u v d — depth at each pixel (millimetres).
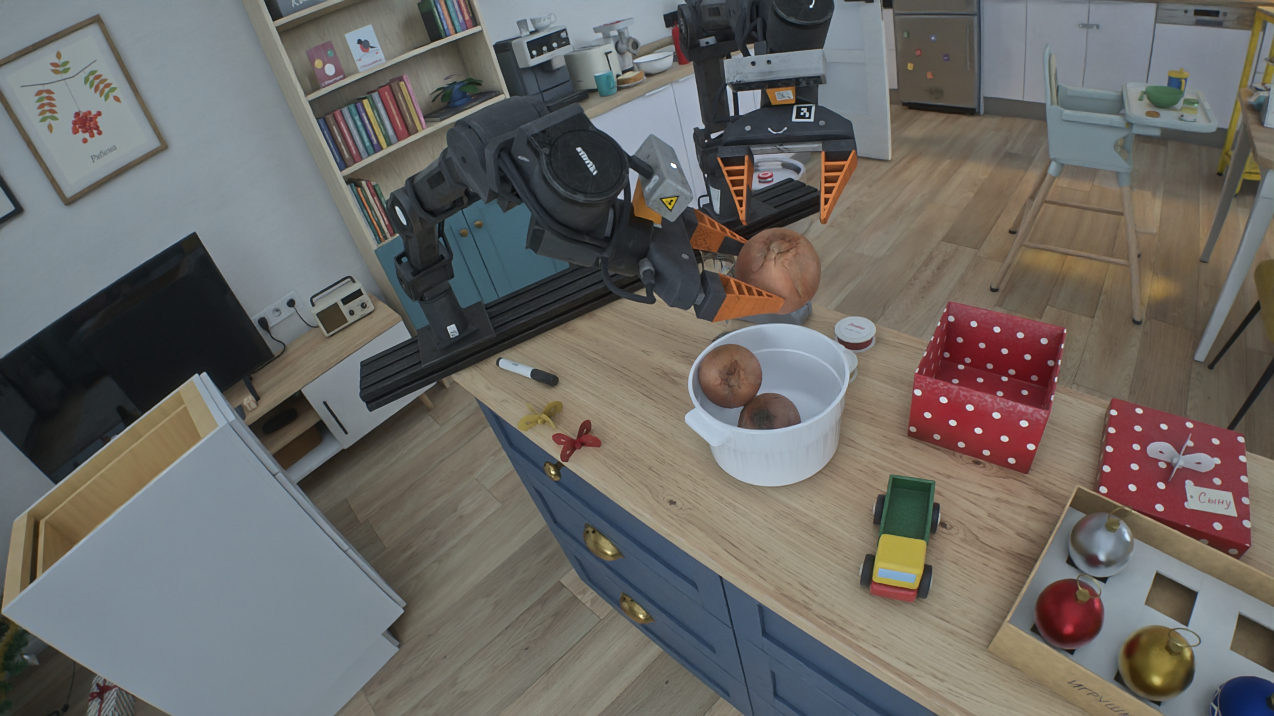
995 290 2001
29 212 1366
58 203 1425
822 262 2486
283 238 2033
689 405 763
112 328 1503
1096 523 389
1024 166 2764
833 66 3092
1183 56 2299
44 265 1442
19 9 1164
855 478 596
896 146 3354
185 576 957
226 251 1891
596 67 2325
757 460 589
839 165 472
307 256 2123
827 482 603
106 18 1352
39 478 1562
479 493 1888
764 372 723
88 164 1454
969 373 660
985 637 414
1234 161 1485
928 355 594
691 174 2675
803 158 3400
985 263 2167
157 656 917
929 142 3298
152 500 890
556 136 347
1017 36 2995
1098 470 488
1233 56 2092
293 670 1186
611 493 681
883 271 2313
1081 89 1671
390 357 993
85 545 794
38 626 729
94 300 1441
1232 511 378
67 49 1296
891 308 2107
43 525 917
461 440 2136
